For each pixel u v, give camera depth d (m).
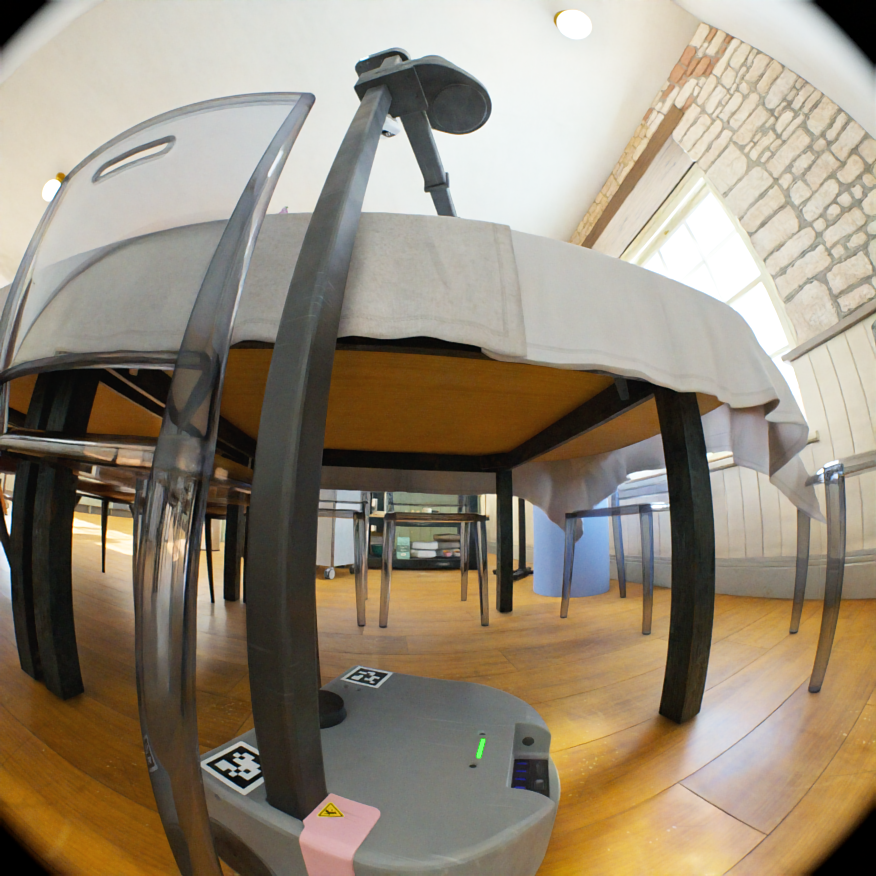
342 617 1.212
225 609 1.067
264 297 0.293
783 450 0.433
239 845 0.110
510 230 0.361
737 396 0.399
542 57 1.113
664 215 1.758
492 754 0.228
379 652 0.865
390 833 0.125
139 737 0.249
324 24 0.897
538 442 1.148
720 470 1.184
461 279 0.317
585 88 1.265
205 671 0.551
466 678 0.697
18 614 0.230
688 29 0.542
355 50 1.114
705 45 0.546
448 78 0.365
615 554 1.930
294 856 0.102
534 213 2.450
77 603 0.614
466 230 0.352
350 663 0.765
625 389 0.600
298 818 0.127
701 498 0.450
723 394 0.380
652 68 0.949
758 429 0.639
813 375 0.688
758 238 0.860
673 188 1.571
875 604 0.285
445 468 1.494
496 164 2.010
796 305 0.749
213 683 0.509
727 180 0.925
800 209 0.583
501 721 0.290
